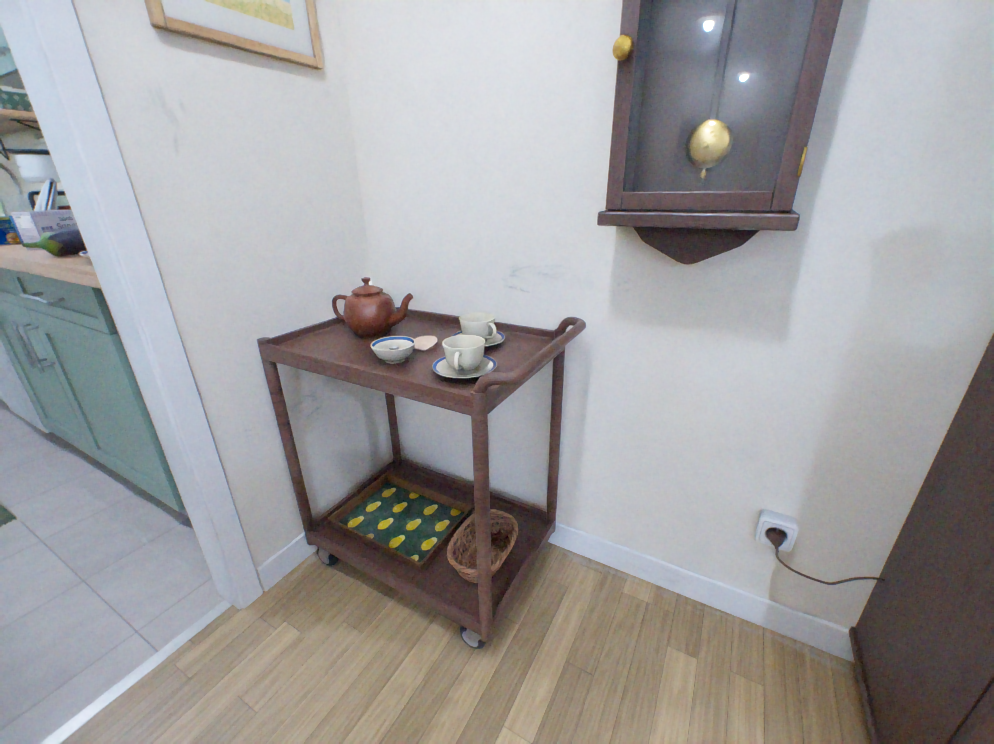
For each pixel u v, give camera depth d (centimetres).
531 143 98.3
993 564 59.7
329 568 130.8
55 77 69.2
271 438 117.0
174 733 91.5
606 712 94.0
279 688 99.5
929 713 66.5
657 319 98.2
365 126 118.9
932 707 66.1
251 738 90.5
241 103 94.9
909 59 65.8
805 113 62.4
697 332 95.0
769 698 96.0
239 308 102.9
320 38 108.2
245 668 103.8
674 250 85.1
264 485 117.8
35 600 122.0
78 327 121.8
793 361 87.8
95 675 102.8
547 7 87.2
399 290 134.1
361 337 111.9
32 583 127.3
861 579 89.9
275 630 112.6
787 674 100.7
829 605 101.9
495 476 142.1
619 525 124.1
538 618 114.7
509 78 95.7
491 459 140.2
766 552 105.0
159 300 87.2
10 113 181.3
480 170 106.7
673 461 108.7
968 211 68.4
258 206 102.4
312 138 111.3
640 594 120.9
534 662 104.1
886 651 83.0
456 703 96.0
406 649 107.5
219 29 87.7
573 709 94.6
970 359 74.4
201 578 128.1
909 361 78.6
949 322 74.1
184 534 144.7
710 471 104.8
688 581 117.7
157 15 78.1
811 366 86.5
